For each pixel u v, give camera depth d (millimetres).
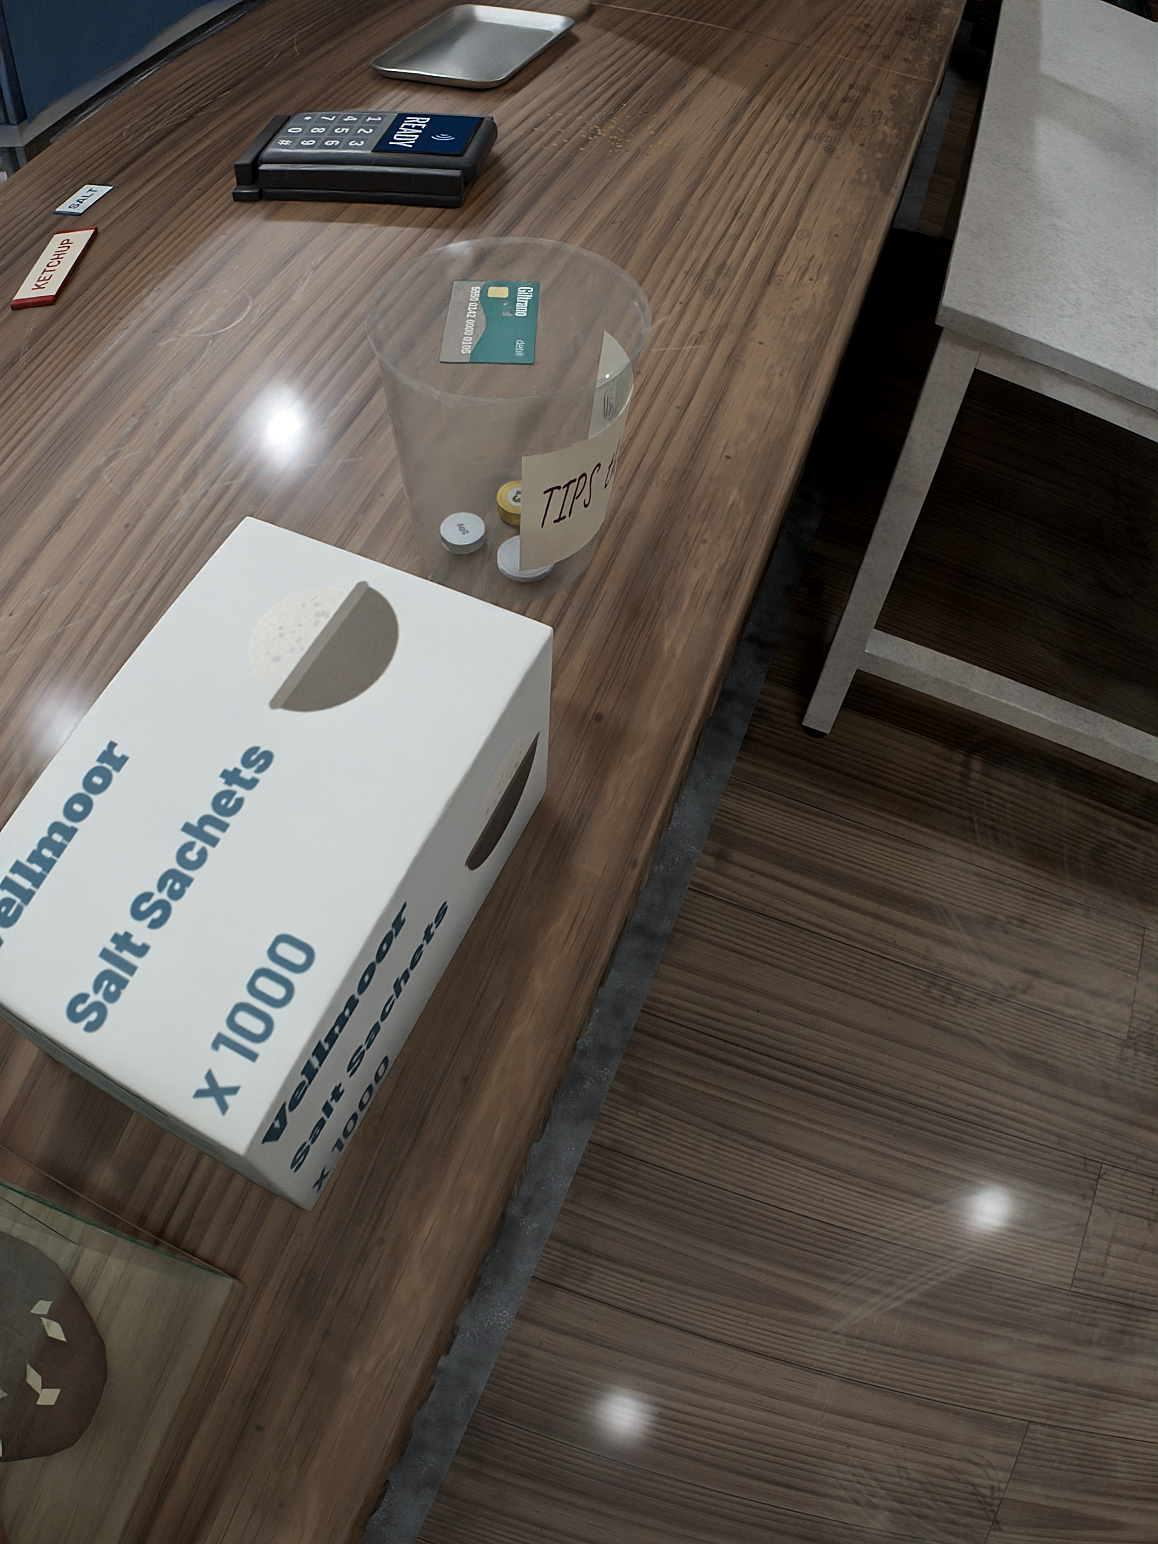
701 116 805
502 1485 1077
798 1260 1231
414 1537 1035
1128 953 1449
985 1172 1290
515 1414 1124
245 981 316
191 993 312
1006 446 1956
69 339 627
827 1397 1144
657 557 548
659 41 893
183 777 348
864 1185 1281
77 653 503
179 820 340
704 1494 1080
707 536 557
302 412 591
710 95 829
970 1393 1143
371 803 347
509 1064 419
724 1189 1274
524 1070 418
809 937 1445
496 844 429
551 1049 423
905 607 1734
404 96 806
